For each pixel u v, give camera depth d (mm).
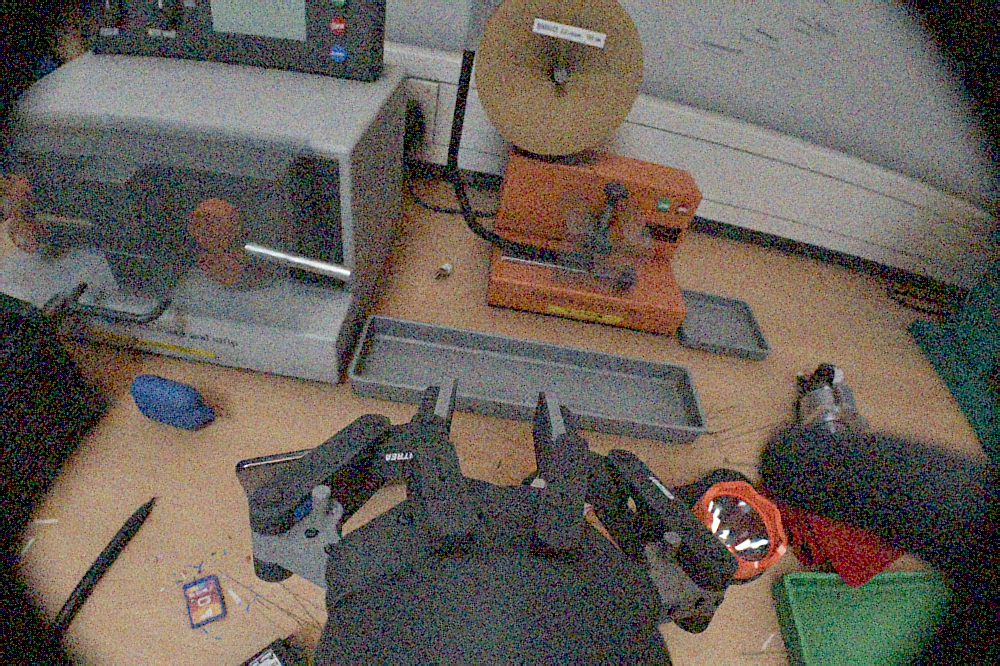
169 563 307
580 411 438
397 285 562
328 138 347
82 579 275
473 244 652
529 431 448
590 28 421
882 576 368
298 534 117
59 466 333
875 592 379
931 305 809
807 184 689
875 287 804
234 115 352
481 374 483
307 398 428
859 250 764
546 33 427
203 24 405
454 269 604
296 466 132
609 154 582
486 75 457
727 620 350
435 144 685
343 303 425
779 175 684
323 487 125
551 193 558
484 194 757
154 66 408
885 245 752
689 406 487
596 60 442
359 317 477
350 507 147
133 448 360
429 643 65
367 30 411
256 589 309
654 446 462
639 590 110
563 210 573
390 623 71
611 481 162
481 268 616
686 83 650
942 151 671
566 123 487
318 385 441
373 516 364
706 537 130
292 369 422
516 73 455
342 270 380
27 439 288
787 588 351
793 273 770
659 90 661
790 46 599
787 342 626
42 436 302
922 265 773
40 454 302
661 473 441
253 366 422
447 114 653
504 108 480
